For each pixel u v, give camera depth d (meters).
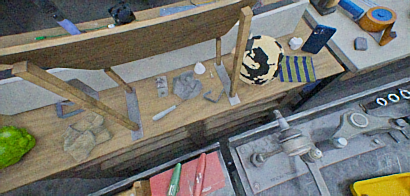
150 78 0.797
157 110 0.730
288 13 0.753
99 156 0.661
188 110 0.727
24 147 0.638
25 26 2.005
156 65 0.741
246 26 0.391
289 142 0.267
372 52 0.854
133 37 0.359
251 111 1.065
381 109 0.630
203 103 0.739
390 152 0.576
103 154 0.663
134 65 0.699
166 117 0.716
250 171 0.544
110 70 0.621
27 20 2.040
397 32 0.897
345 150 0.569
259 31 0.784
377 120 0.514
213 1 1.005
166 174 0.406
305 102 1.351
